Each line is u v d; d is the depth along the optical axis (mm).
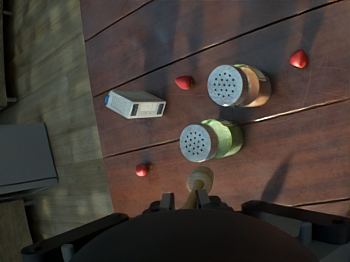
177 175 609
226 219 64
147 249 50
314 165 453
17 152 2035
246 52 510
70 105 2079
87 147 1988
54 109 2206
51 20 2206
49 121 2257
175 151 609
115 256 50
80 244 126
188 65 580
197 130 458
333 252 103
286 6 462
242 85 412
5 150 1970
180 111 597
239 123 526
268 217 136
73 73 2044
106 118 722
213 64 549
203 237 53
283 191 485
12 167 1972
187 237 53
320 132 445
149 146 649
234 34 521
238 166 531
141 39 646
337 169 431
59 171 2213
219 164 553
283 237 62
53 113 2217
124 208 704
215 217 64
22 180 1998
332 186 436
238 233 56
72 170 2108
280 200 488
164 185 630
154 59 628
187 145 470
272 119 491
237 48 519
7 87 2717
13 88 2632
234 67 420
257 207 146
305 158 461
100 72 727
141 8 642
